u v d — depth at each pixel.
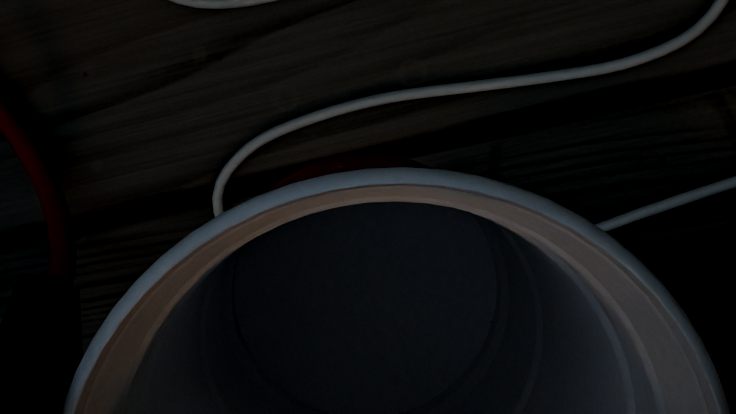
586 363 0.242
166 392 0.237
